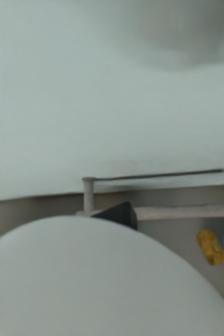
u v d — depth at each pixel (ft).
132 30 0.361
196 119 0.589
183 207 0.869
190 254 1.057
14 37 0.368
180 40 0.379
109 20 0.345
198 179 1.020
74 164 0.835
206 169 0.911
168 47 0.391
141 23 0.351
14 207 1.256
